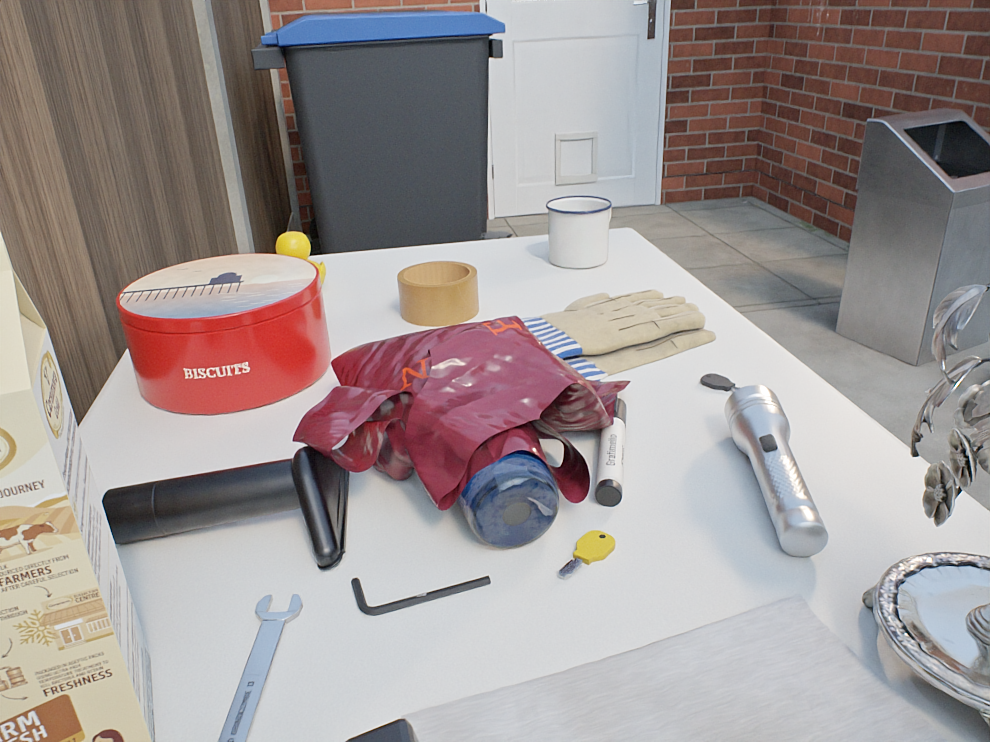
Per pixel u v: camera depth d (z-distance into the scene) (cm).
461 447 50.4
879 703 39.3
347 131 238.9
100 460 64.4
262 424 68.8
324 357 76.7
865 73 324.3
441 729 39.0
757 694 40.1
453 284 86.0
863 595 45.7
